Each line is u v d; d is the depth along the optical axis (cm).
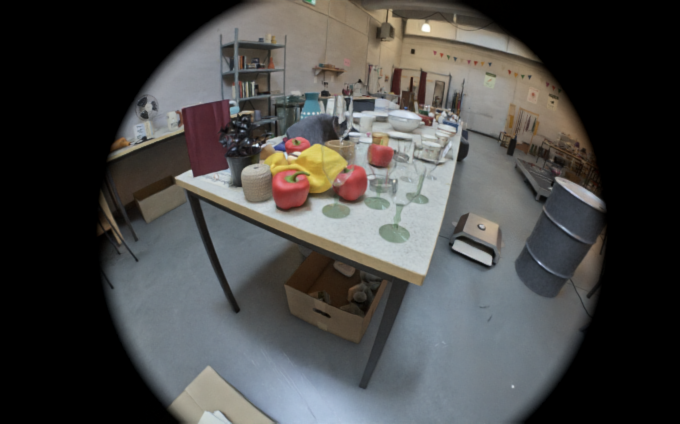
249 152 52.2
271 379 79.4
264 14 216.5
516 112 641.7
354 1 354.6
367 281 123.3
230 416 47.4
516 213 220.9
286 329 100.8
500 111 673.1
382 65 620.3
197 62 179.5
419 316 112.0
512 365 84.6
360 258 38.6
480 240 146.0
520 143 675.8
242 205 47.4
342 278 130.5
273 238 155.6
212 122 53.9
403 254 38.0
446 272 139.7
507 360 87.3
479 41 521.1
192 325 92.6
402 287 40.7
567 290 124.8
